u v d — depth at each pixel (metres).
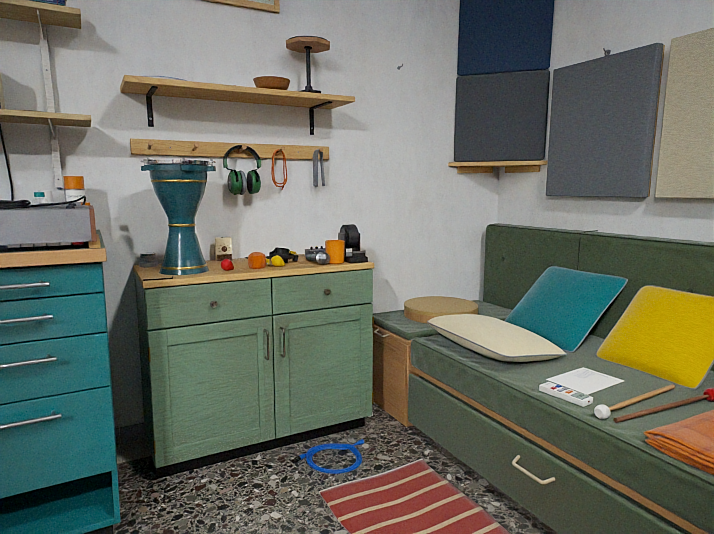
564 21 2.457
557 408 1.519
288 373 2.015
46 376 1.401
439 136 2.684
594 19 2.318
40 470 1.428
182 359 1.824
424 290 2.777
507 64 2.587
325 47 2.184
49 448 1.430
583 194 2.360
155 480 1.885
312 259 2.132
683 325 1.764
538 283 2.338
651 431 1.307
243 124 2.208
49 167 1.908
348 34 2.373
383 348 2.410
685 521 1.229
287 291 1.965
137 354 2.138
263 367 1.962
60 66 1.883
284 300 1.964
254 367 1.954
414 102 2.586
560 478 1.517
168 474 1.910
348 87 2.409
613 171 2.221
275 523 1.642
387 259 2.640
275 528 1.619
